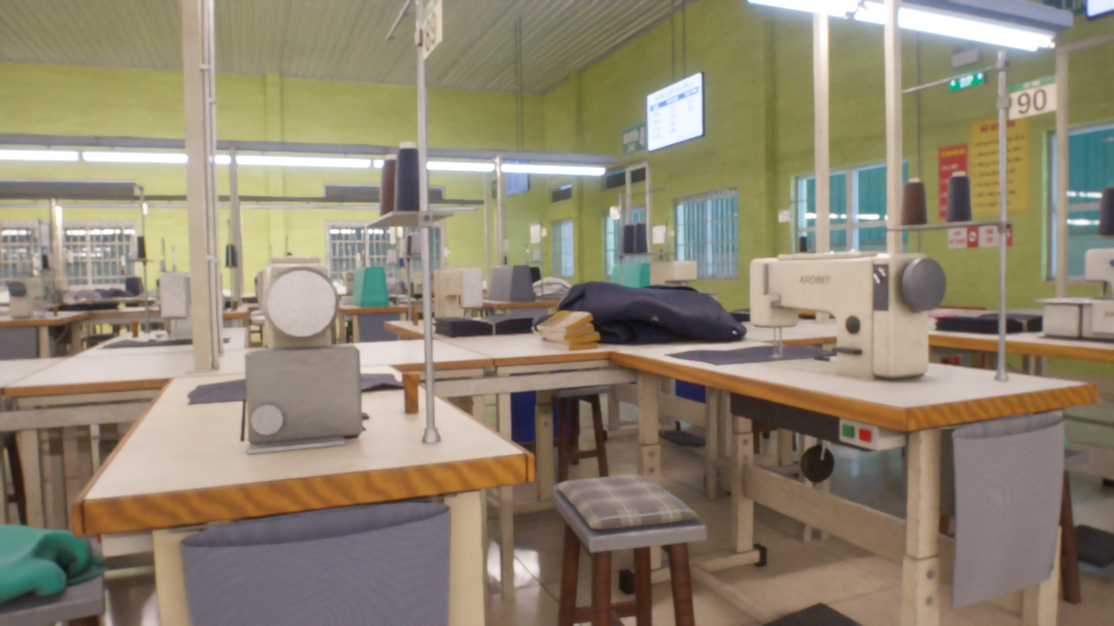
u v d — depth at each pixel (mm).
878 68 7475
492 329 2953
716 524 2903
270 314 1071
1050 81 1423
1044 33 3399
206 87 1930
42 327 4876
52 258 5161
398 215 1073
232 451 1043
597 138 13579
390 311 5729
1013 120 6136
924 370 1582
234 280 6408
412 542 932
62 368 2063
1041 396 1398
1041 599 1469
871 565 2454
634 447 4213
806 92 8473
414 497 950
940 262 6892
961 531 1306
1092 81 5509
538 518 3023
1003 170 1525
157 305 6744
